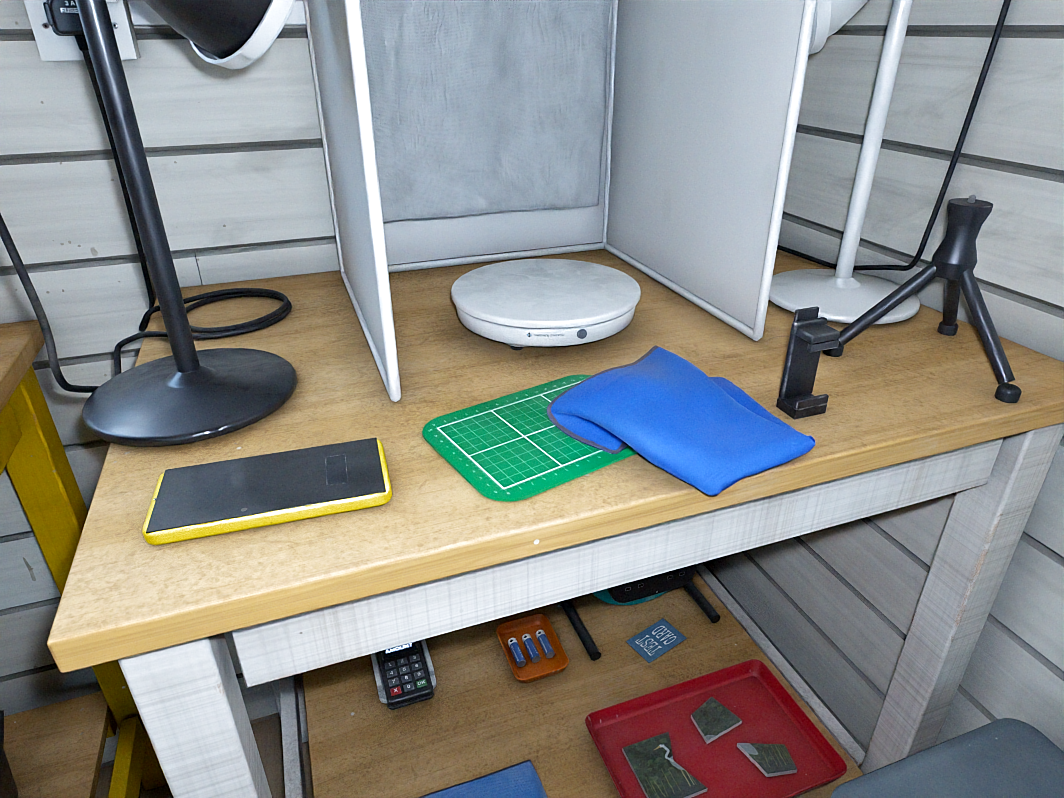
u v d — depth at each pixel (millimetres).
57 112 752
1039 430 641
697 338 721
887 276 861
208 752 466
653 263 884
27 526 938
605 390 529
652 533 544
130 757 977
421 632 505
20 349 752
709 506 501
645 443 492
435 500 477
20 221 783
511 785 915
